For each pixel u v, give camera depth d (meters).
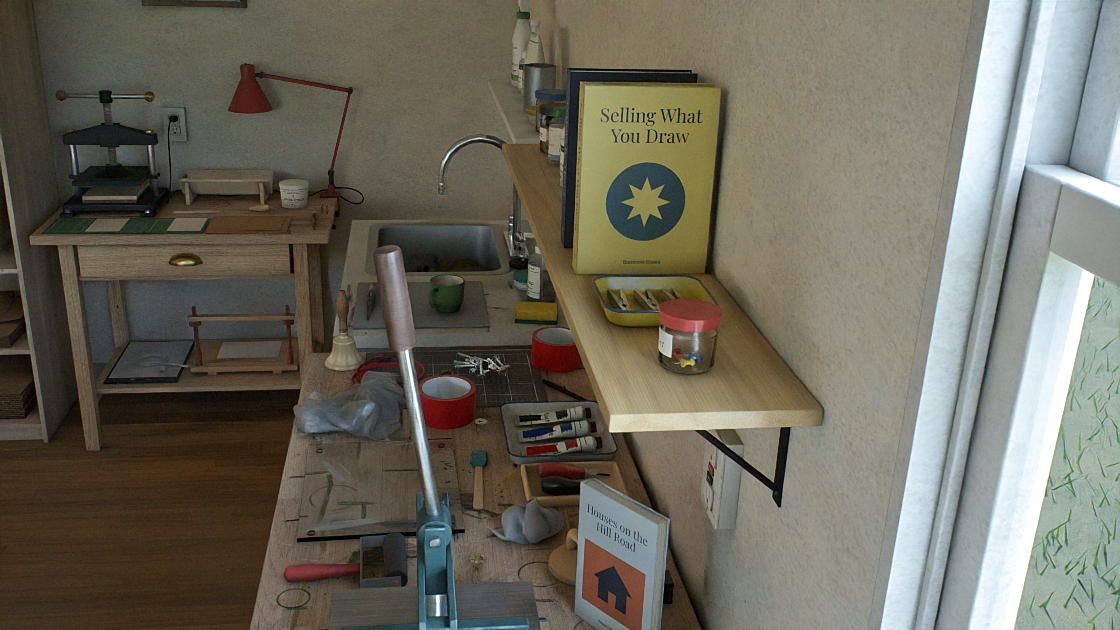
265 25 3.676
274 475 3.482
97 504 3.282
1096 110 0.741
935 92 0.803
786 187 1.124
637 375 1.086
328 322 4.093
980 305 0.801
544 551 1.601
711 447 1.320
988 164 0.770
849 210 0.963
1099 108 0.738
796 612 1.113
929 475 0.861
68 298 3.395
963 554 0.861
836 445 1.001
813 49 1.043
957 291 0.804
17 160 3.388
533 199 1.716
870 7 0.913
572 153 1.432
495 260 2.937
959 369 0.829
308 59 3.734
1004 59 0.743
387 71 3.783
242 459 3.573
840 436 0.991
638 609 1.361
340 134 3.750
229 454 3.602
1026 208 0.766
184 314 4.010
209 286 3.983
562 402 2.032
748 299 1.256
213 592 2.890
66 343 3.841
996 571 0.838
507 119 2.446
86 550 3.053
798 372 1.097
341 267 4.021
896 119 0.868
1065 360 0.838
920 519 0.876
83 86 3.672
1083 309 0.831
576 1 2.494
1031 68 0.735
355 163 3.887
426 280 2.660
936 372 0.827
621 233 1.362
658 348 1.154
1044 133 0.767
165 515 3.237
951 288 0.803
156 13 3.617
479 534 1.638
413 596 1.322
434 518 1.183
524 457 1.827
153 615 2.790
